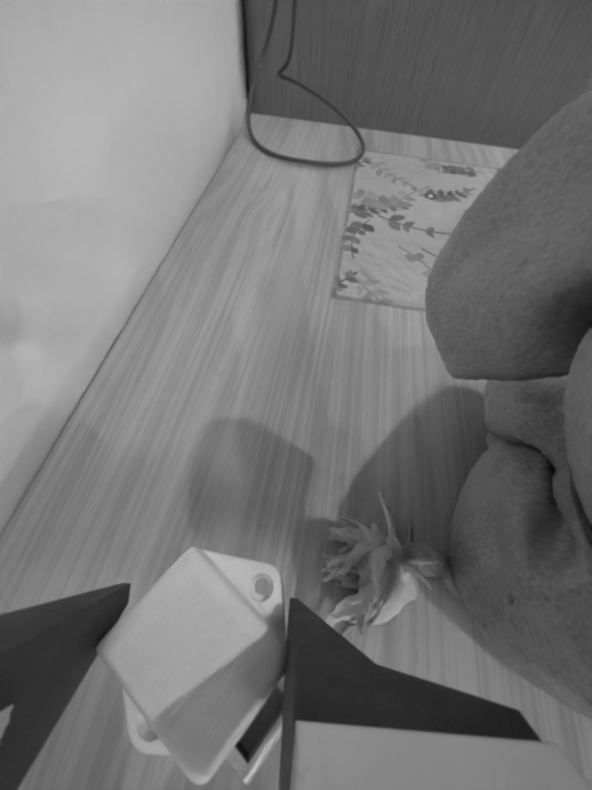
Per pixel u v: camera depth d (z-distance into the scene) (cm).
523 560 12.5
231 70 44.6
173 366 24.5
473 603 15.7
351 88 48.4
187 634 8.6
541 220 10.1
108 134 24.7
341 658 6.9
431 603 17.6
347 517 18.7
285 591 17.6
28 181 19.2
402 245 33.2
